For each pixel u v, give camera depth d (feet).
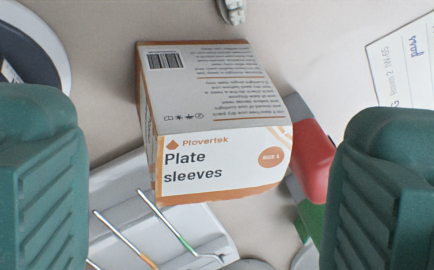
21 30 0.660
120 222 0.969
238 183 0.696
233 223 1.228
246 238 1.294
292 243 1.381
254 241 1.316
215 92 0.682
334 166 0.316
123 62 0.810
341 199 0.304
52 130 0.268
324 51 0.919
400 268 0.215
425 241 0.212
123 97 0.860
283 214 1.265
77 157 0.297
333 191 0.314
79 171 0.299
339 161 0.310
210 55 0.775
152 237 1.129
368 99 1.049
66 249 0.283
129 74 0.830
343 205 0.299
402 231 0.211
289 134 0.663
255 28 0.838
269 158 0.678
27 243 0.211
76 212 0.302
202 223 1.147
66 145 0.274
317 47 0.908
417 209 0.209
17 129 0.252
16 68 0.684
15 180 0.199
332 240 0.315
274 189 1.178
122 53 0.798
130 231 0.966
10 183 0.198
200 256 1.109
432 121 0.280
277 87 0.949
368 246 0.242
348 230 0.289
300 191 1.102
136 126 0.915
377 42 0.937
